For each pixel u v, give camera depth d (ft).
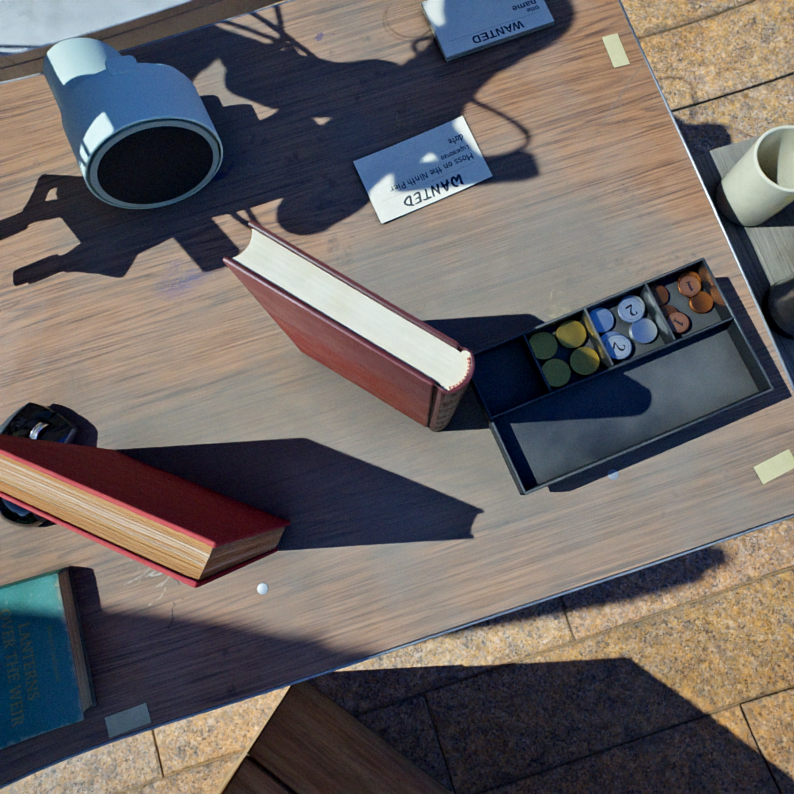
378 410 1.898
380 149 2.054
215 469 1.878
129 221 2.030
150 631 1.799
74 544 1.849
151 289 1.986
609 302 1.795
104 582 1.827
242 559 1.460
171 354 1.946
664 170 2.016
